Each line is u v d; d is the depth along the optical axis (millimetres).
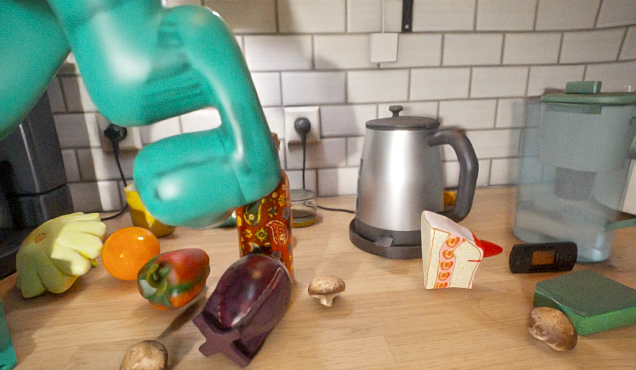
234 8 768
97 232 537
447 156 924
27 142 617
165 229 698
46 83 417
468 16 839
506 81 893
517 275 530
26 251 502
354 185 911
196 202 293
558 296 421
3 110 410
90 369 374
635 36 907
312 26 799
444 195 823
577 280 453
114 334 426
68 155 800
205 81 285
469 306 461
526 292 487
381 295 488
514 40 869
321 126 859
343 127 867
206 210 304
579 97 507
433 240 446
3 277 568
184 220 303
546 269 535
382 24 811
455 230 446
